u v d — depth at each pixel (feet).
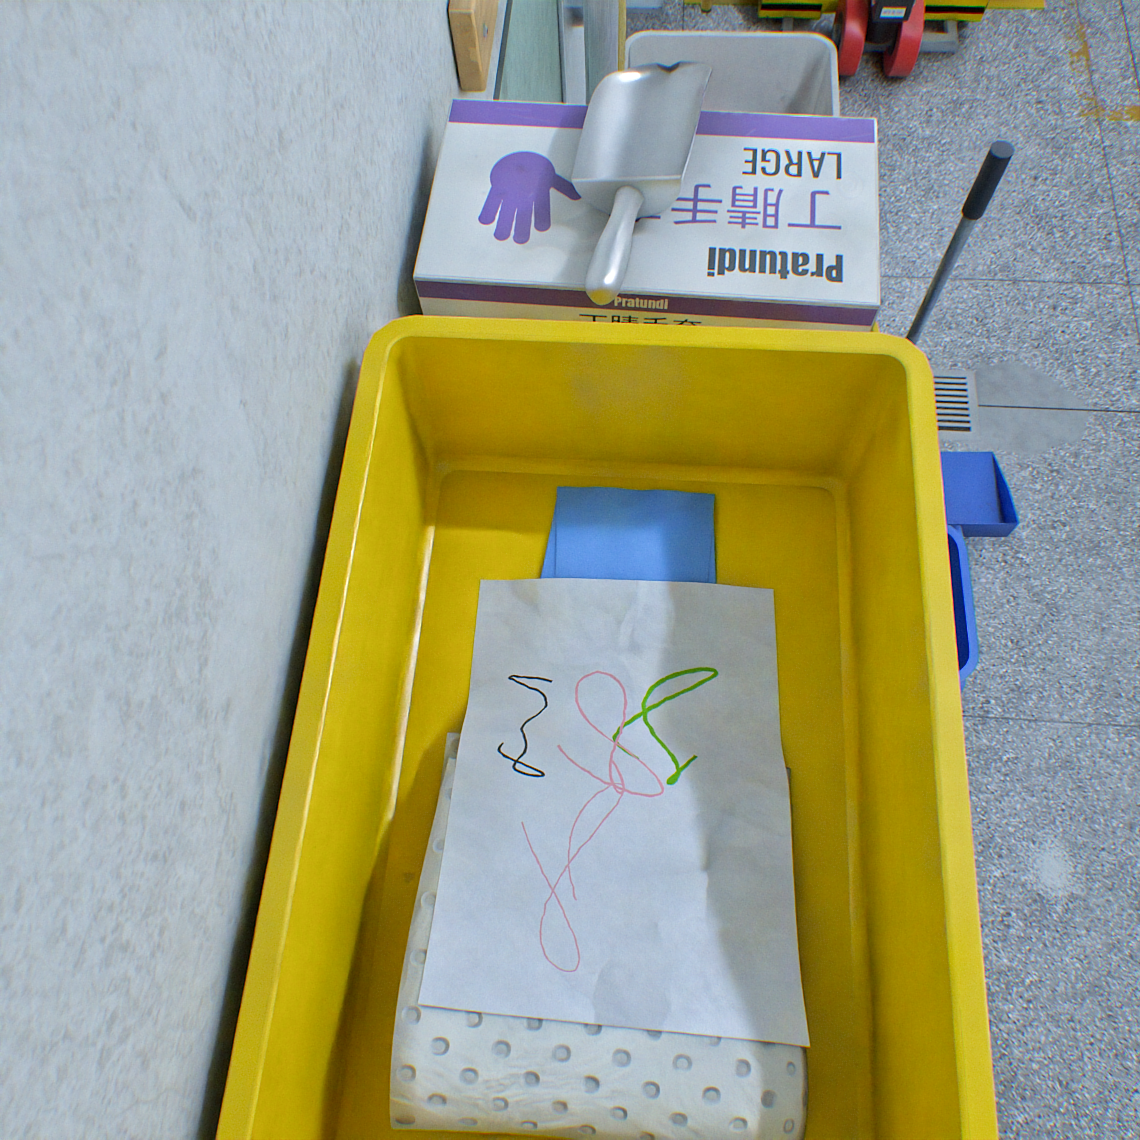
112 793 0.813
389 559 1.427
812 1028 1.324
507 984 1.214
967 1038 0.994
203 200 0.921
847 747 1.469
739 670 1.522
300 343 1.202
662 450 1.611
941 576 1.192
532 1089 1.145
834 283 1.574
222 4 0.939
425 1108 1.144
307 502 1.259
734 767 1.424
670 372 1.404
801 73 6.191
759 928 1.288
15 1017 0.696
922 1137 1.079
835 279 1.577
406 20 1.624
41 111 0.671
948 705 1.129
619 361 1.388
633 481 1.664
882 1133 1.233
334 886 1.236
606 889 1.307
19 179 0.651
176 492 0.898
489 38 2.091
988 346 6.815
